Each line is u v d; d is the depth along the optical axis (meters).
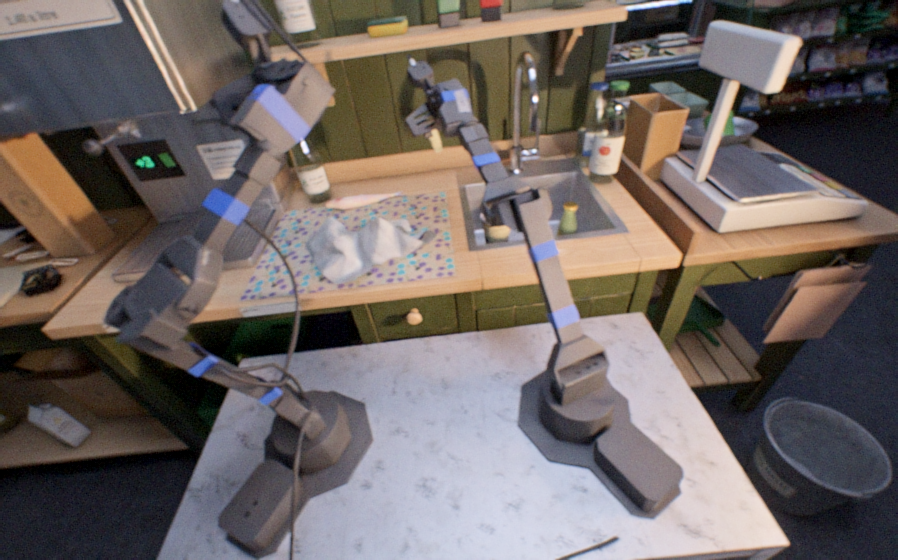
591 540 0.586
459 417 0.763
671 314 1.111
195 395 1.344
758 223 0.957
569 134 1.283
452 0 0.965
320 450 0.673
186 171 1.118
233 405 0.844
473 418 0.758
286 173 1.271
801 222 0.963
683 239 0.940
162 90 0.770
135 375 1.093
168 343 0.426
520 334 0.906
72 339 1.077
